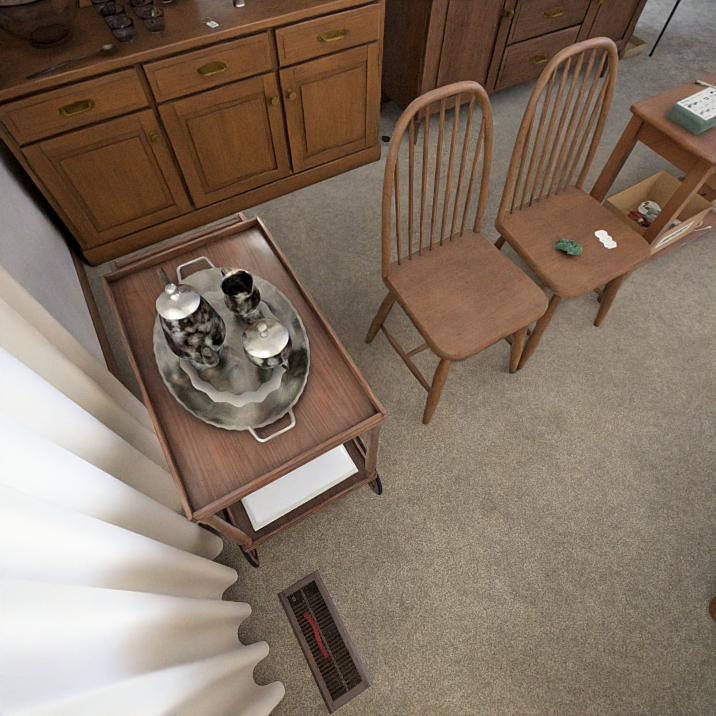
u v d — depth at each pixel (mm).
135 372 899
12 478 573
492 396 1712
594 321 1864
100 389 933
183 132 1771
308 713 1224
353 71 1933
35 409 684
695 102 1338
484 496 1525
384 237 1298
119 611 586
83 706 419
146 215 1961
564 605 1359
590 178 2353
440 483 1544
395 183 1198
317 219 2186
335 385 911
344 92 1989
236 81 1728
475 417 1670
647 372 1768
